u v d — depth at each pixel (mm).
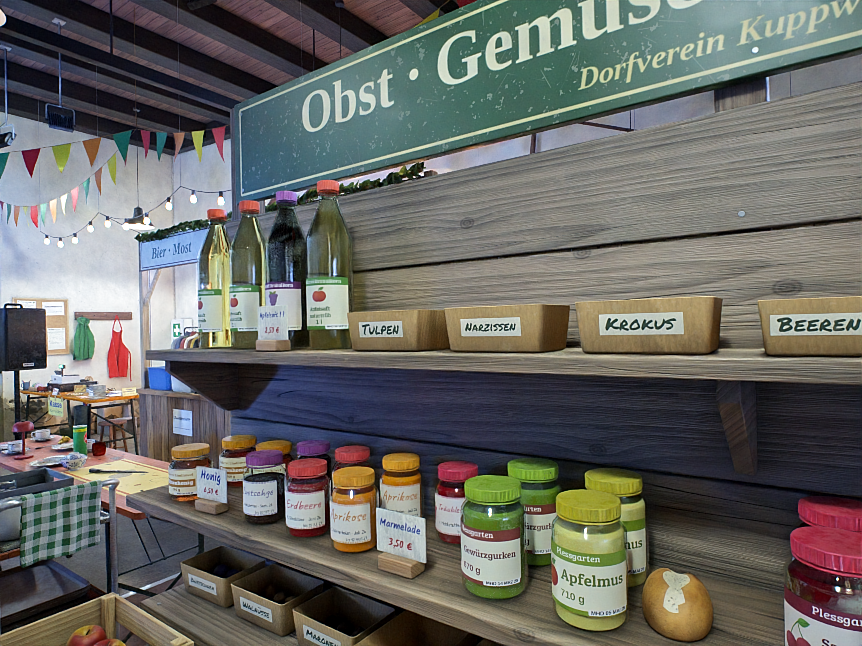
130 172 8351
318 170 1118
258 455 944
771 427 660
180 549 3612
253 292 1060
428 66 951
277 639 936
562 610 594
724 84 688
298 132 1152
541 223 834
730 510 688
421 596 669
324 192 949
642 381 749
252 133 1245
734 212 681
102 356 7959
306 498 853
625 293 762
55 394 6226
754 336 670
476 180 901
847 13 608
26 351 3772
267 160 1214
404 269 994
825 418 628
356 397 1067
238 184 1278
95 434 7833
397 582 707
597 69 776
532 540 734
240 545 884
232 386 1279
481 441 901
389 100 1004
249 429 1272
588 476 703
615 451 771
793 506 648
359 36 5422
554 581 608
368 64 1034
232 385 1279
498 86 870
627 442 761
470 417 913
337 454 965
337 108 1083
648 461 745
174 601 1076
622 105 756
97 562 3430
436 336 820
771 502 661
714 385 696
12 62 6118
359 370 1062
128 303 8278
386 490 889
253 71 6502
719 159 690
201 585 1077
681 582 593
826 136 624
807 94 634
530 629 590
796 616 476
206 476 1012
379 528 761
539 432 840
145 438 4943
